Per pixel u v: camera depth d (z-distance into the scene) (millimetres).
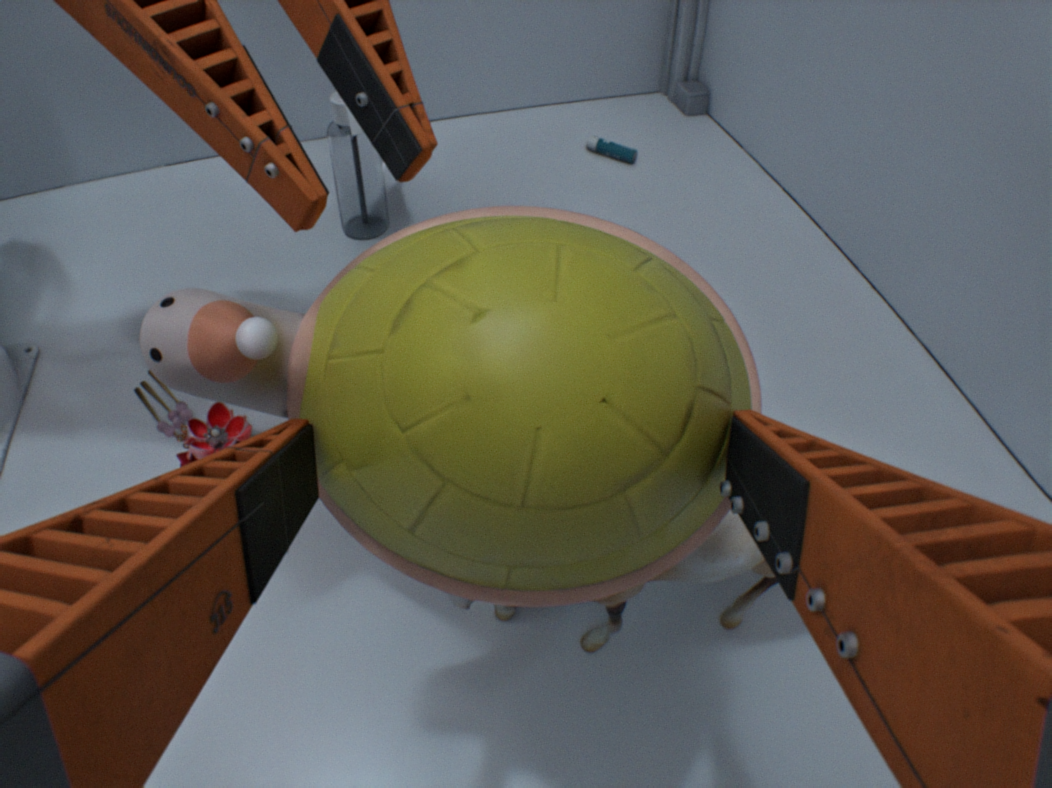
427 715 294
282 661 317
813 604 84
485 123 708
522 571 132
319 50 183
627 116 706
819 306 481
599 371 106
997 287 365
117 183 669
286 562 361
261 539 111
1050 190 316
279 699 302
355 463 134
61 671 56
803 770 252
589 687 298
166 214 621
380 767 275
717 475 134
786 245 537
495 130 696
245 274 549
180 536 85
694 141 664
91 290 545
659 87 743
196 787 266
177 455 404
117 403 452
